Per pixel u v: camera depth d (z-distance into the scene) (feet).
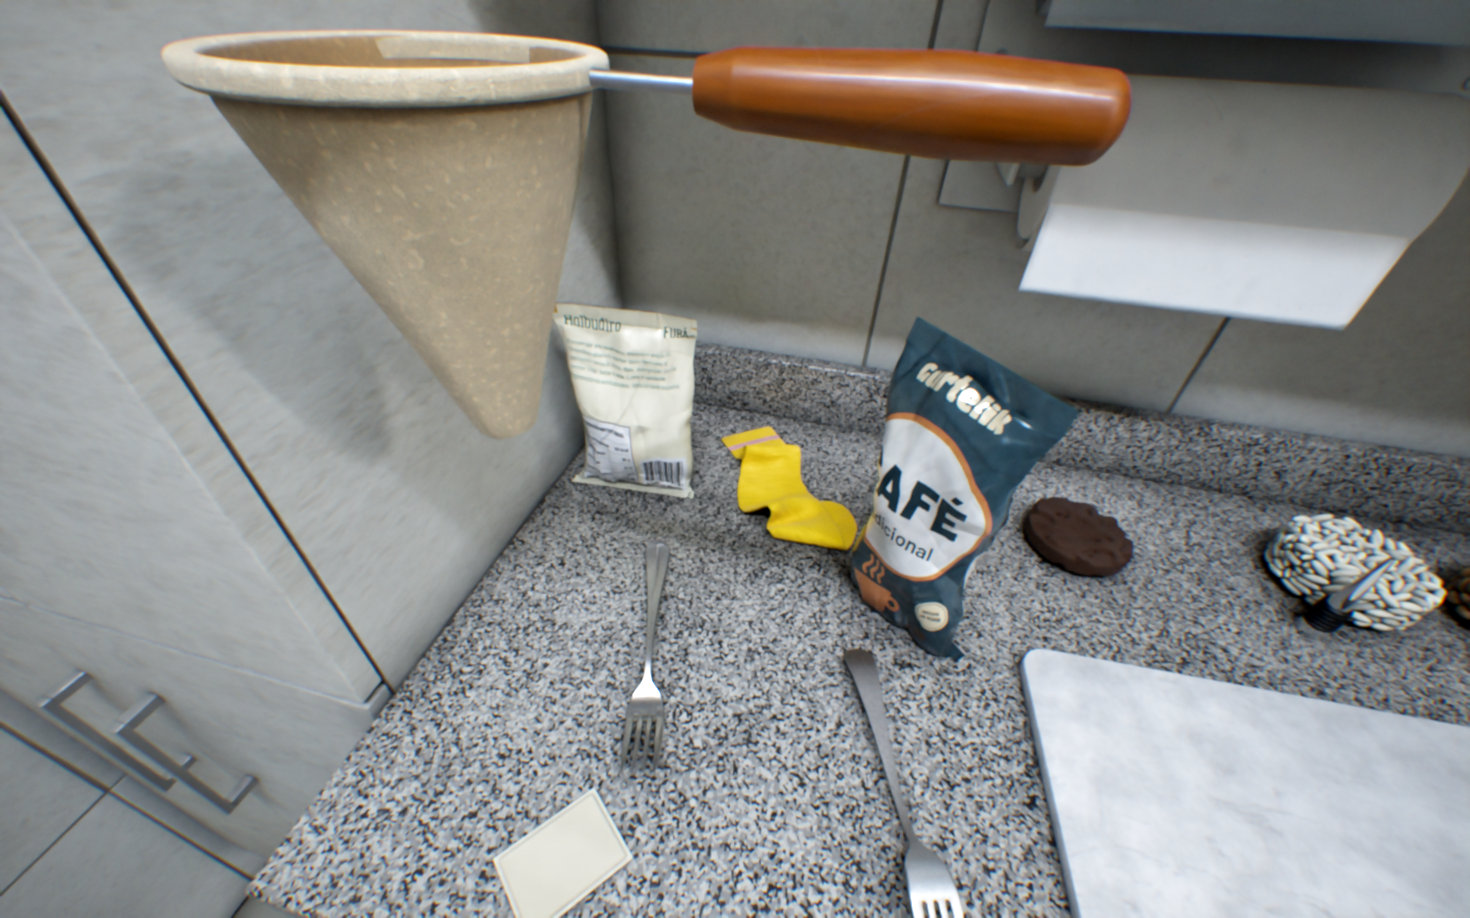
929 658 1.378
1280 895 0.995
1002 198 1.587
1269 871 1.023
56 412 0.783
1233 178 1.149
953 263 1.742
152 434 0.755
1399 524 1.809
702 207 1.828
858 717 1.258
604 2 1.557
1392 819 1.097
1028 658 1.346
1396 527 1.798
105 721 1.971
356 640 1.162
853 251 1.794
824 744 1.209
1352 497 1.800
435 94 0.394
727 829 1.079
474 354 0.608
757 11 1.486
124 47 0.639
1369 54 1.247
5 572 1.258
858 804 1.121
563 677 1.308
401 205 0.459
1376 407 1.691
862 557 1.391
